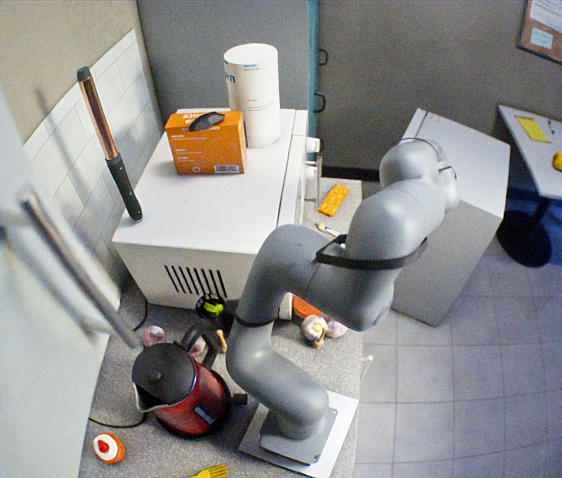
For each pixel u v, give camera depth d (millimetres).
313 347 852
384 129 2125
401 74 1814
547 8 1196
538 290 1910
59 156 624
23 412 175
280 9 800
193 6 800
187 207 753
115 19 712
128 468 666
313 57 1185
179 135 726
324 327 764
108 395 773
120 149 872
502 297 1903
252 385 524
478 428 1473
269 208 745
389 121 2074
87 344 269
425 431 1502
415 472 1382
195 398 607
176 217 738
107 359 830
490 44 1534
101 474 647
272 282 465
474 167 1295
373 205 382
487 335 1772
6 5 338
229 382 804
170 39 882
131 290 951
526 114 1774
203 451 704
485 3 1346
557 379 1553
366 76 1861
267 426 661
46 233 162
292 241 448
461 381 1636
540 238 2127
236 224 723
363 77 1869
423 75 1791
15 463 150
